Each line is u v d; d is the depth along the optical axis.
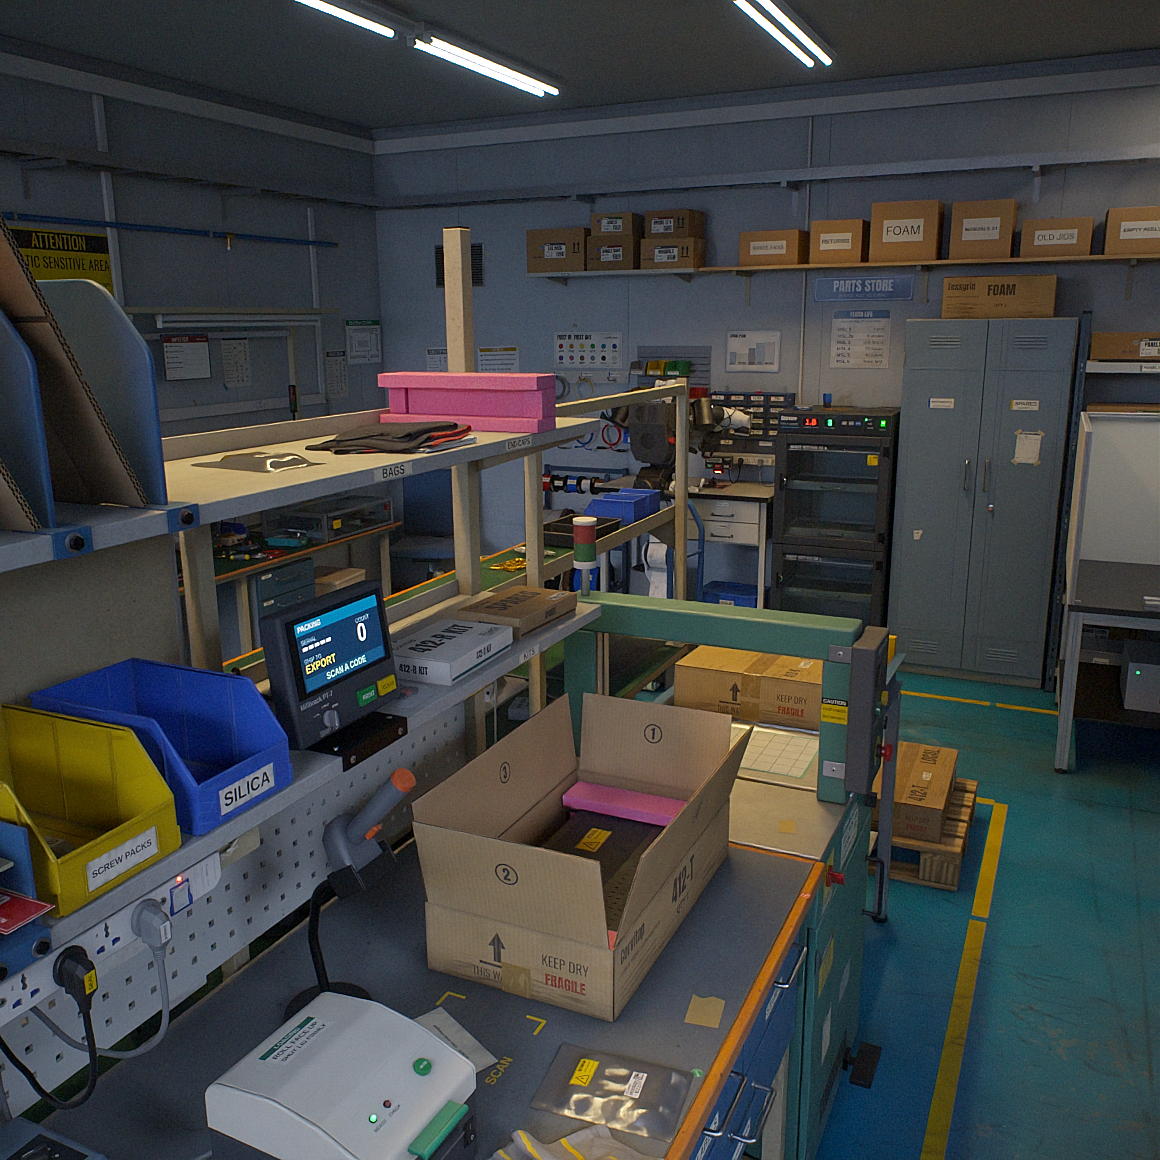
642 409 5.306
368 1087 1.165
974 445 5.182
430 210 6.699
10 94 4.529
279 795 1.223
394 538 7.371
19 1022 1.273
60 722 1.129
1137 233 4.850
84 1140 1.297
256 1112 1.141
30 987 0.948
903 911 3.341
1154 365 4.768
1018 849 3.721
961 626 5.395
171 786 1.127
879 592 5.441
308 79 5.347
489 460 2.049
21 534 0.924
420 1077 1.198
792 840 2.023
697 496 5.730
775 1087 2.043
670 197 6.025
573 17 4.296
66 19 4.251
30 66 4.546
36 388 0.914
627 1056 1.435
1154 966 3.047
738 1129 1.646
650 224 5.858
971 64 5.170
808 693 2.559
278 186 5.703
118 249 5.070
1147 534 4.806
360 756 1.355
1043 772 4.345
